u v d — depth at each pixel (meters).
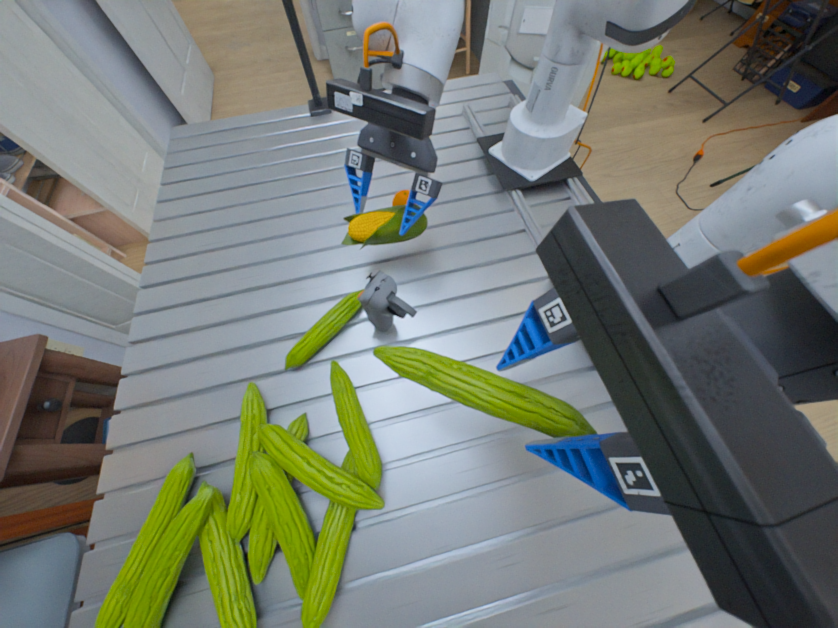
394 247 0.533
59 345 0.871
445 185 0.599
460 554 0.341
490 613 0.314
